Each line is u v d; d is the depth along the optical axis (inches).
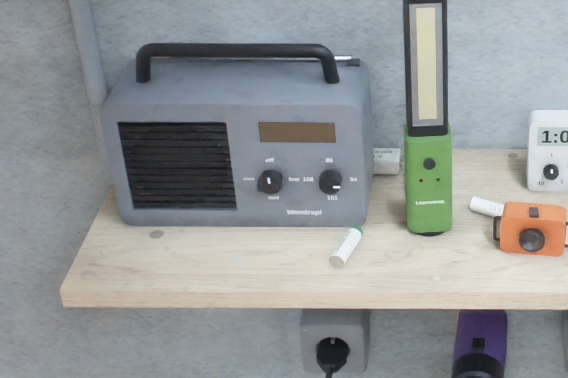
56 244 49.86
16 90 45.72
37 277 50.86
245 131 39.88
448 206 41.09
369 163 42.70
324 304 39.20
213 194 41.47
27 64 45.08
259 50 39.91
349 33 44.28
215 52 39.93
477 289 38.98
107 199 43.66
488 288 39.03
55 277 50.85
